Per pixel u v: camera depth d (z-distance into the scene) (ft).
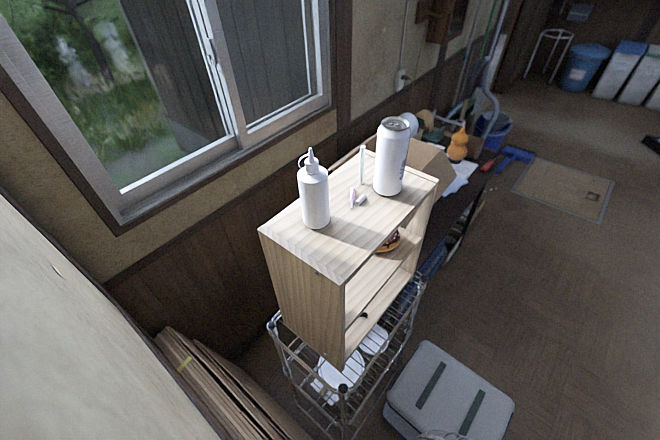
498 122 9.800
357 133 5.524
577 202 8.242
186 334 4.389
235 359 5.671
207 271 4.155
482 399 4.178
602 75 11.791
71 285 1.590
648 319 5.981
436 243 4.287
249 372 5.507
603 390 5.164
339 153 5.328
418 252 3.065
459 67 7.863
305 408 5.092
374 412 5.024
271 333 3.084
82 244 2.800
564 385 5.227
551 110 11.693
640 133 10.412
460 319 6.074
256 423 3.275
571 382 5.256
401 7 4.894
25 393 0.450
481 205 7.819
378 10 4.501
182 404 1.798
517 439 4.734
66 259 2.367
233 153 3.771
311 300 2.254
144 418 0.884
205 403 3.310
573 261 6.945
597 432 4.775
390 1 4.621
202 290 4.243
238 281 4.765
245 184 3.989
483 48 7.986
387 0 4.559
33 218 2.366
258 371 5.514
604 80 11.798
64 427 0.471
